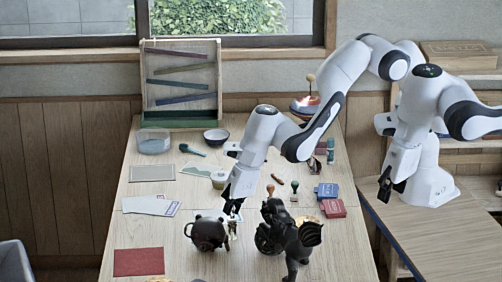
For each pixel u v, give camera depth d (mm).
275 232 2721
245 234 2946
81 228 4021
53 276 4052
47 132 3812
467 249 2931
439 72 2081
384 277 4027
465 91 2095
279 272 2751
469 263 2858
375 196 3249
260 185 3235
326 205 3066
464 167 3930
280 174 3307
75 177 3908
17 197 3946
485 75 3428
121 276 2736
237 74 3721
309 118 3530
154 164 3384
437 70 2085
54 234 4032
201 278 2726
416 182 3164
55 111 3770
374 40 2863
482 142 3572
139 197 3155
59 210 3979
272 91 3757
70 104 3758
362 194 3266
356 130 3840
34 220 3999
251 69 3713
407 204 3196
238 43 3698
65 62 3670
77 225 4014
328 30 3636
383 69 2797
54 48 3718
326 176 3290
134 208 3088
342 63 2778
